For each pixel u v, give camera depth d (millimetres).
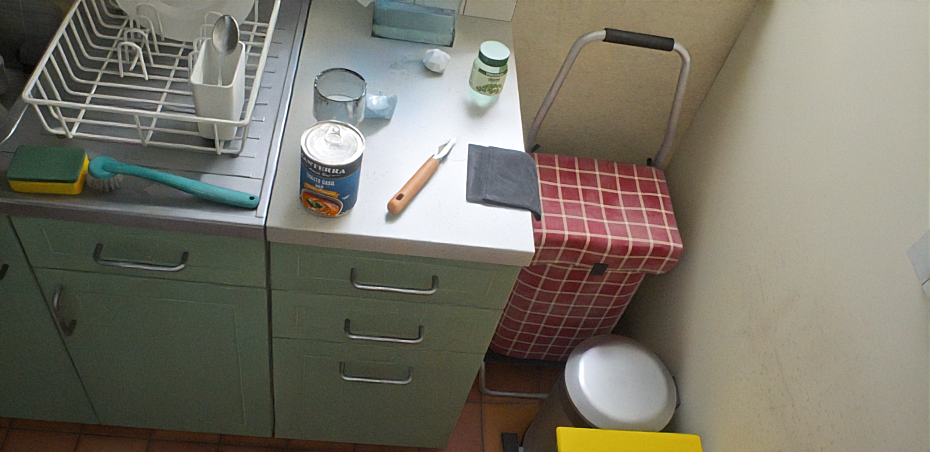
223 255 1153
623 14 1500
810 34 1287
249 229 1073
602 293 1666
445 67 1350
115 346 1364
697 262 1625
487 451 1857
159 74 1236
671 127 1592
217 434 1765
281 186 1119
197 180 1106
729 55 1575
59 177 1025
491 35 1462
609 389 1527
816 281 1201
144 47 1276
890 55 1079
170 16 1254
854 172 1135
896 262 1026
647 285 1881
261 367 1426
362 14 1434
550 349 1847
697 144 1685
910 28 1042
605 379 1541
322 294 1240
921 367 959
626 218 1545
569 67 1483
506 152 1246
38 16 1333
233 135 1138
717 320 1510
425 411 1577
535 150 1642
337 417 1597
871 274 1074
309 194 1069
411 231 1107
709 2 1478
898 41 1064
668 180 1822
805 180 1261
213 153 1146
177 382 1472
